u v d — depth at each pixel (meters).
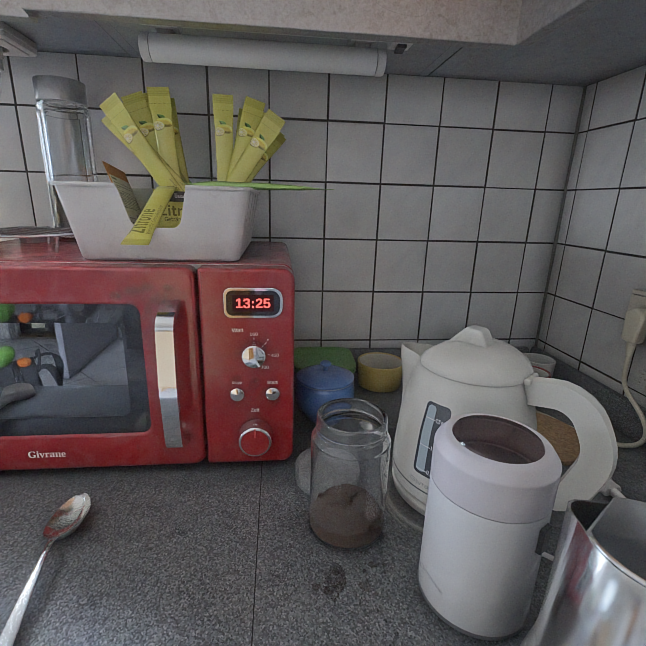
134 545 0.402
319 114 0.704
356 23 0.399
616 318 0.670
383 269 0.797
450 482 0.304
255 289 0.448
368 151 0.731
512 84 0.723
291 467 0.527
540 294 0.846
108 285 0.432
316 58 0.497
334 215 0.757
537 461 0.290
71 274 0.425
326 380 0.604
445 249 0.798
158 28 0.478
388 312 0.823
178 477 0.502
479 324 0.851
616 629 0.193
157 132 0.548
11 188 0.689
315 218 0.755
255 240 0.756
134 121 0.519
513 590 0.305
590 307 0.728
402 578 0.375
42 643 0.312
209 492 0.478
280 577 0.372
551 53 0.584
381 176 0.746
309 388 0.603
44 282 0.425
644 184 0.619
